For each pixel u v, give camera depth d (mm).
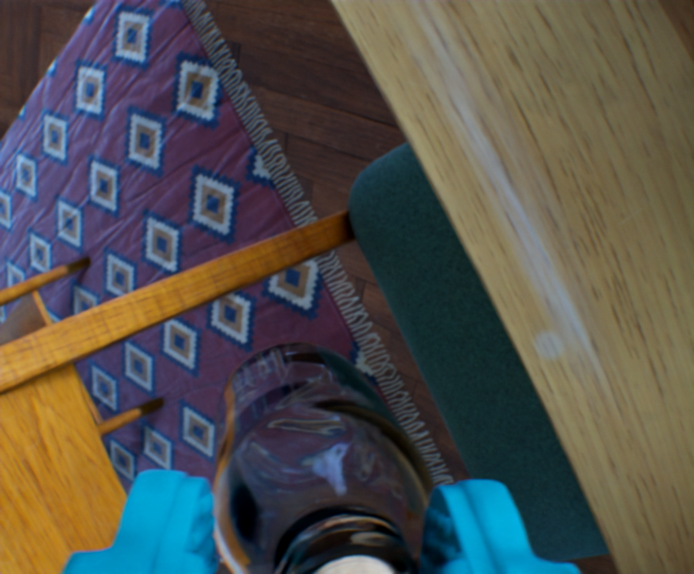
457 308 573
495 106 210
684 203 185
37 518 410
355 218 612
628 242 199
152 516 87
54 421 434
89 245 1626
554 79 196
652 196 190
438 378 609
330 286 1248
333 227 617
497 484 102
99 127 1477
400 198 574
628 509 224
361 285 1209
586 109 194
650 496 218
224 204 1326
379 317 1208
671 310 197
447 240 559
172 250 1452
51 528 415
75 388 450
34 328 1563
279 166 1230
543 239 215
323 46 1103
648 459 215
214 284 519
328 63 1108
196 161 1335
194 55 1258
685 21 168
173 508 90
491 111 211
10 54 1624
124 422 1544
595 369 217
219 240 1363
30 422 419
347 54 1083
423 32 215
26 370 413
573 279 213
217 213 1344
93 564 75
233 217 1323
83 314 449
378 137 1100
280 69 1165
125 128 1427
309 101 1152
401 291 603
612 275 205
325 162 1172
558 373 225
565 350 222
